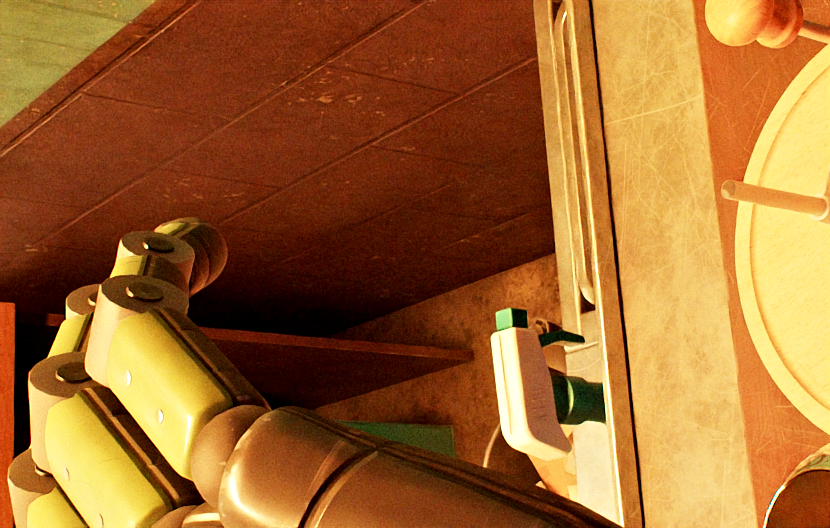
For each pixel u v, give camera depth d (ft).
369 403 9.642
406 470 0.622
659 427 2.883
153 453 0.732
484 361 8.739
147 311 0.729
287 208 7.213
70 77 5.466
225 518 0.642
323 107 5.923
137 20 5.023
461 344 8.932
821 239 2.422
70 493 0.764
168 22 5.054
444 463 0.628
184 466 0.673
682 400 2.842
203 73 5.507
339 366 8.733
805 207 2.112
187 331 0.717
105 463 0.730
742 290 2.545
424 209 7.372
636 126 3.023
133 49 5.255
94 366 0.745
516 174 6.919
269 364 8.542
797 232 2.463
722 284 2.792
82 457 0.740
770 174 2.536
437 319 9.150
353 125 6.145
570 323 4.304
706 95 2.765
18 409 9.017
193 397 0.671
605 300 2.976
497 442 6.074
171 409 0.678
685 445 2.824
